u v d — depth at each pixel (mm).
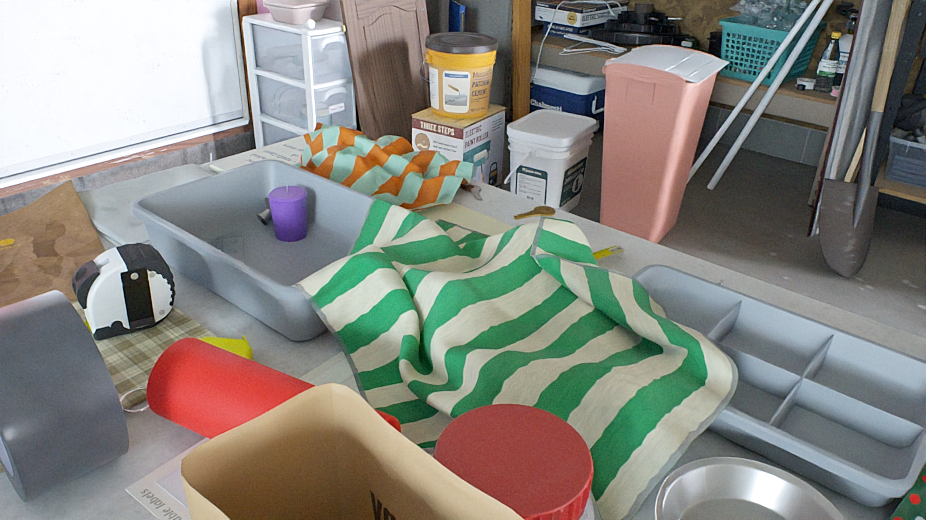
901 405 519
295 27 2426
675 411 456
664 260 717
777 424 485
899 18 2107
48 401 379
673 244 2395
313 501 316
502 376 450
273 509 298
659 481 427
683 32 3287
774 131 3168
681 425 449
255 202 766
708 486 426
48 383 381
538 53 3278
